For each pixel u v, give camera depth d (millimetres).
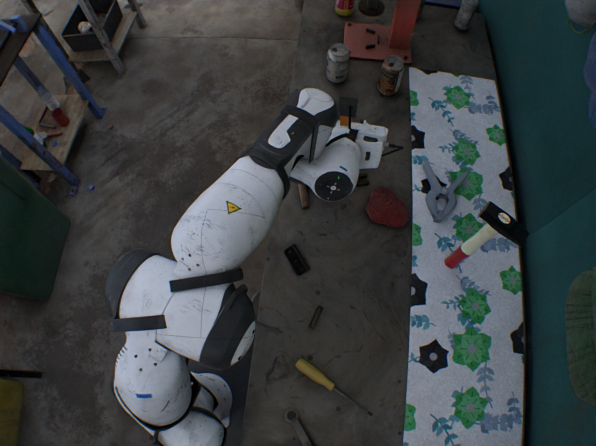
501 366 877
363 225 1022
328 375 892
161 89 2290
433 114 1139
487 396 854
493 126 1122
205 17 2514
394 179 1068
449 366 884
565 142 823
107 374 1706
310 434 845
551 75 881
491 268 966
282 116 636
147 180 2064
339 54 1085
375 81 1193
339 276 976
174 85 2296
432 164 1077
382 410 858
